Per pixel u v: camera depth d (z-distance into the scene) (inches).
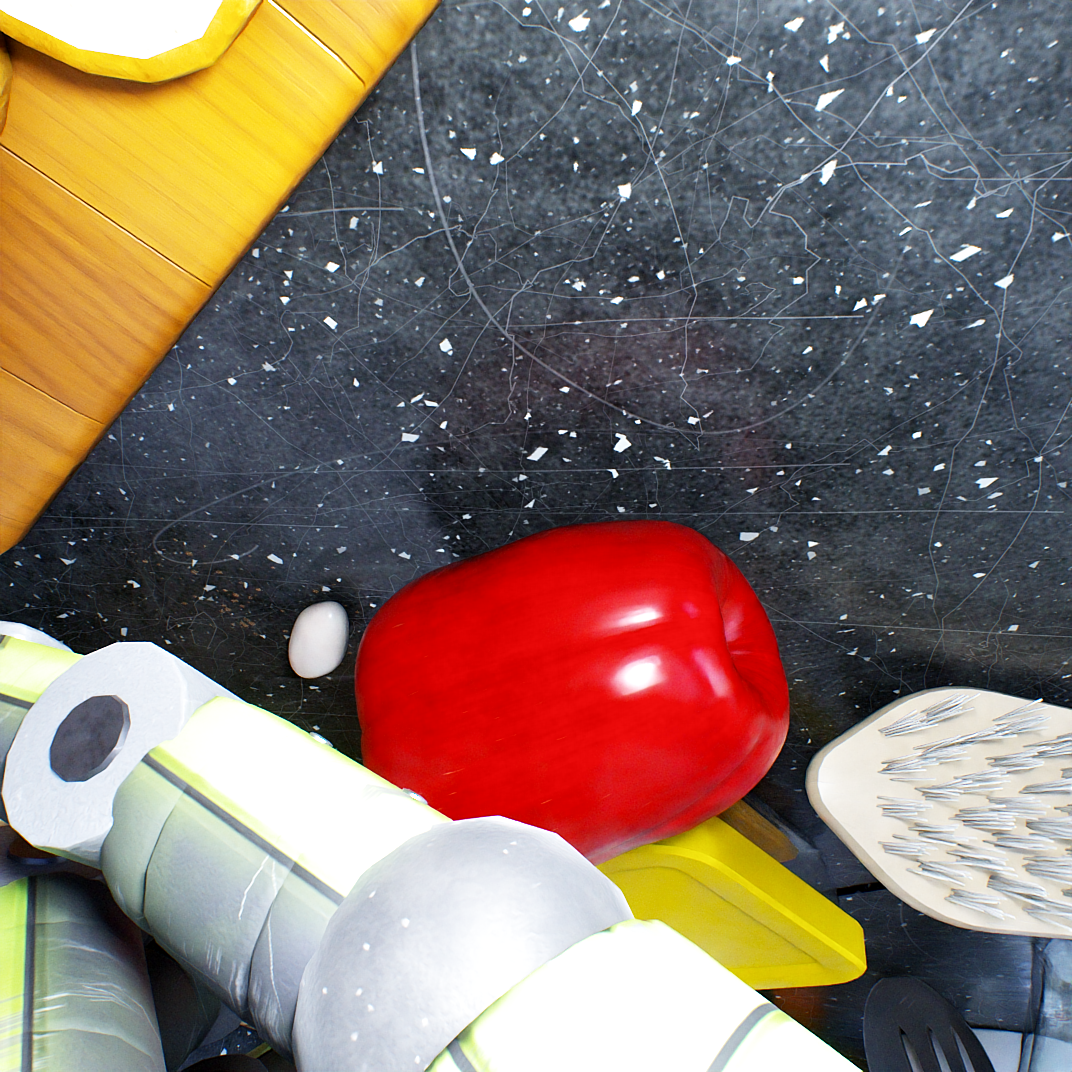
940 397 7.39
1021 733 9.86
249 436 8.82
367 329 7.65
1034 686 10.18
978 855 8.79
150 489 9.64
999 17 5.31
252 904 2.30
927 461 7.92
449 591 8.15
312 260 7.20
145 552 10.52
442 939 2.03
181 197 5.28
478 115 6.15
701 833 10.67
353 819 2.38
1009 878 9.40
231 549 10.25
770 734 7.63
